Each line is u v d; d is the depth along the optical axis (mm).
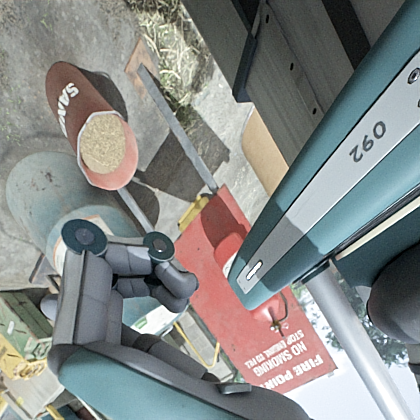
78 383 62
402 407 407
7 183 858
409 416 412
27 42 612
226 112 1214
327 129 125
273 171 1407
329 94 231
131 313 942
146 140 1063
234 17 247
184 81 948
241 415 71
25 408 2264
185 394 66
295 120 266
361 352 390
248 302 297
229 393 76
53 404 2632
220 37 268
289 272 204
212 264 992
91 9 632
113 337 90
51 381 1941
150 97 916
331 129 123
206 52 908
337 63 215
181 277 85
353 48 201
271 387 1151
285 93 258
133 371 59
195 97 1037
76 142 716
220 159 1505
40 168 841
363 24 190
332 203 143
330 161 131
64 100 680
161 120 1026
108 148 823
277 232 184
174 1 725
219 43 272
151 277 96
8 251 1107
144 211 1469
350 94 111
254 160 1466
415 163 110
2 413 2685
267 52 248
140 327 1022
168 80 904
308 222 161
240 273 262
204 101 1082
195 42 852
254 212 2674
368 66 103
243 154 1612
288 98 258
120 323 96
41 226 892
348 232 151
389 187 122
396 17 93
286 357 1061
